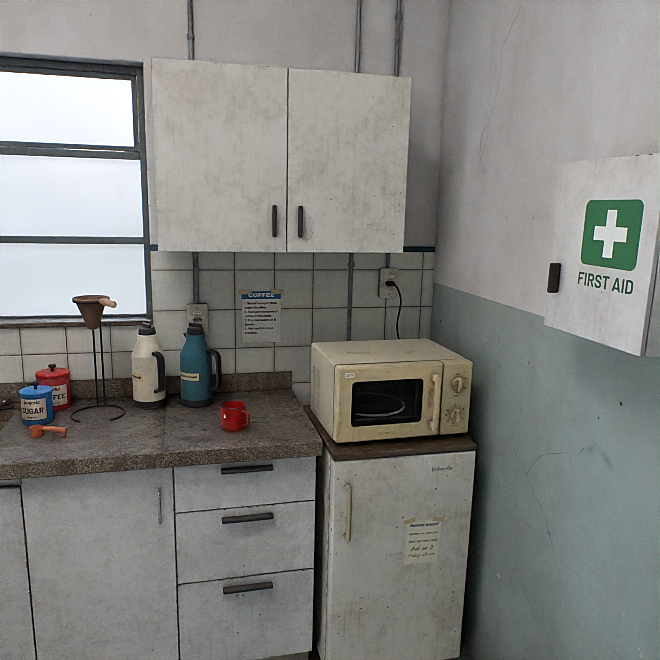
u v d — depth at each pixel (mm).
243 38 2061
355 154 1901
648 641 1321
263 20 2064
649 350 1139
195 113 1764
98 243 2152
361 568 1916
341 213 1930
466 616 2199
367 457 1835
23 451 1706
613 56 1378
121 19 1962
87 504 1740
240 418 1893
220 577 1890
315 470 1890
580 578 1547
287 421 1994
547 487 1679
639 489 1335
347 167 1903
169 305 2184
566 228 1345
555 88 1594
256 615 1950
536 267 1702
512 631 1884
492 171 1929
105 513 1758
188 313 2172
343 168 1901
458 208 2173
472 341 2095
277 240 1900
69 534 1746
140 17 1973
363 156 1908
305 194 1890
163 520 1805
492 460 1979
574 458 1558
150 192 2095
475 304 2066
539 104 1667
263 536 1895
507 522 1896
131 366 2198
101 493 1743
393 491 1884
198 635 1915
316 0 2090
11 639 1772
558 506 1631
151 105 2037
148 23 1983
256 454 1793
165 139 1760
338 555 1886
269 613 1959
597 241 1245
